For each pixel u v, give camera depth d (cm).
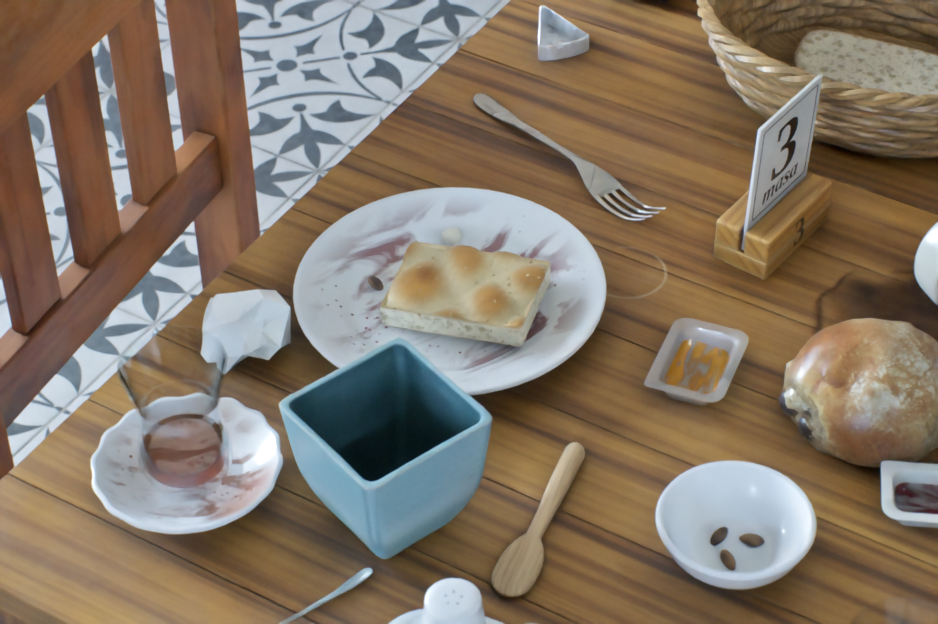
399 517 121.5
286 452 132.4
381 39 295.9
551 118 156.7
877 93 146.4
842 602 123.0
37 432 241.5
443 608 113.0
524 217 145.7
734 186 150.6
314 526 127.9
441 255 142.0
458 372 135.3
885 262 144.4
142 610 123.4
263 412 135.0
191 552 126.6
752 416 134.0
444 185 151.2
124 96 165.0
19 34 148.3
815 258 144.8
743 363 137.5
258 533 127.6
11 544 127.3
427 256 142.3
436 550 126.4
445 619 112.6
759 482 126.6
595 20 165.6
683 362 137.4
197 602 123.8
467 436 120.8
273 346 136.9
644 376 136.8
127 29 161.7
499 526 127.7
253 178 184.3
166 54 294.2
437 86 159.8
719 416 134.0
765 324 140.1
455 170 152.5
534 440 132.8
